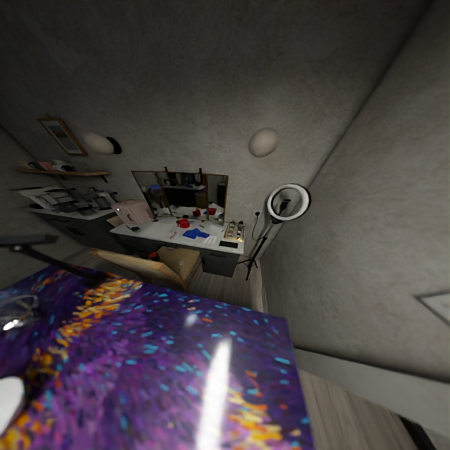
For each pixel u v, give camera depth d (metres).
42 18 0.495
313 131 0.566
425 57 0.313
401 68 0.365
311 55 0.425
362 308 0.326
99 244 1.400
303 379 0.682
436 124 0.266
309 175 0.706
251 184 0.825
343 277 0.397
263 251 1.391
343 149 0.526
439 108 0.267
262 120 0.576
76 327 0.316
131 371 0.253
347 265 0.393
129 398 0.224
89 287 0.416
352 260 0.381
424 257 0.241
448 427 0.177
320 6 0.363
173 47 0.477
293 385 0.242
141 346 0.287
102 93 0.634
